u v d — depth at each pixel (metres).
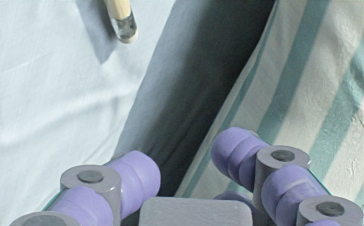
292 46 0.337
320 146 0.348
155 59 0.372
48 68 0.325
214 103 0.439
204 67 0.406
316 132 0.347
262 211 0.204
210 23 0.382
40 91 0.332
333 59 0.330
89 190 0.201
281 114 0.350
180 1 0.354
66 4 0.306
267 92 0.353
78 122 0.366
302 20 0.330
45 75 0.327
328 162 0.350
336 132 0.343
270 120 0.354
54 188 0.391
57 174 0.384
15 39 0.301
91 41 0.332
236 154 0.209
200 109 0.433
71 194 0.199
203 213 0.131
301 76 0.338
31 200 0.385
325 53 0.330
